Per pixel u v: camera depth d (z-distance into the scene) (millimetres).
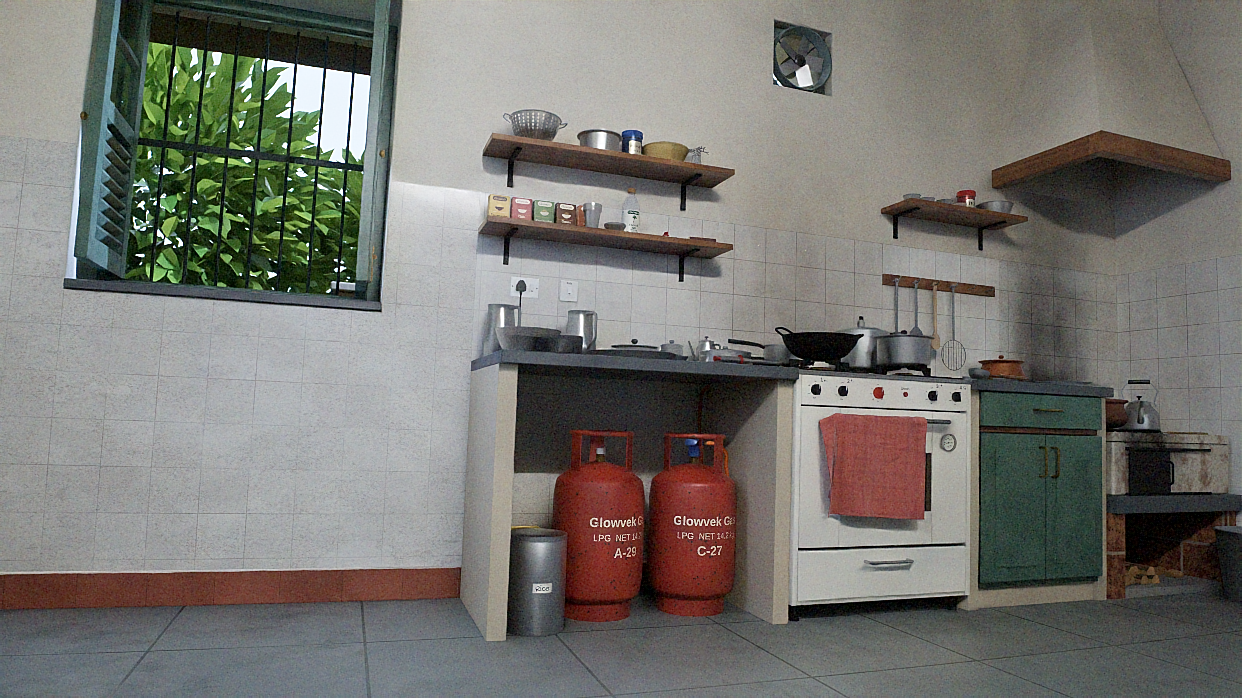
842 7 3560
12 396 2404
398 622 2446
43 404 2432
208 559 2559
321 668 1976
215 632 2241
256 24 3089
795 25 3478
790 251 3369
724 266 3258
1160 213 3810
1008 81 3869
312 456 2688
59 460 2436
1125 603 3036
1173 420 3687
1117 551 3105
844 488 2652
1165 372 3741
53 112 2494
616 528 2553
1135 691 1984
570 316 2901
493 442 2352
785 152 3403
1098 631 2594
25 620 2247
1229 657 2300
